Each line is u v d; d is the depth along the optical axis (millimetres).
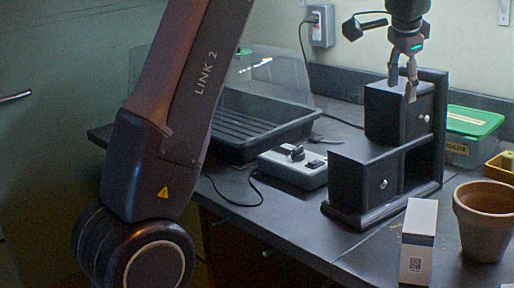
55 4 1515
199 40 427
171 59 427
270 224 880
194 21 423
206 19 426
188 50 425
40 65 1533
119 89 1745
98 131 1397
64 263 1757
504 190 742
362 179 824
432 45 1231
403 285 696
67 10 1547
